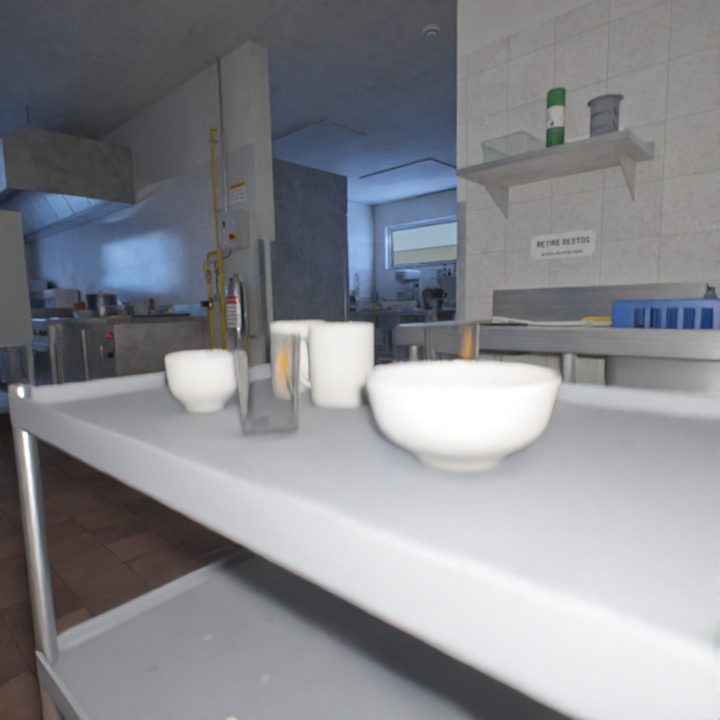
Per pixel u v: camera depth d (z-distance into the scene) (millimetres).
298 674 622
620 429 455
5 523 2242
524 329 1375
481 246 2240
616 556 230
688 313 1417
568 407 554
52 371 4284
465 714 556
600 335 1240
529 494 306
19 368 5449
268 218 3437
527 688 174
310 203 3779
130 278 4874
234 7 2874
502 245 2170
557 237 2001
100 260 5359
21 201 5965
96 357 3760
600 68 1835
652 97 1733
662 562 224
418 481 333
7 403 3975
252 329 3536
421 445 337
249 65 3257
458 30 2211
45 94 3969
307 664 639
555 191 1992
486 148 2176
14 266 3804
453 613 190
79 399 669
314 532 241
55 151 4127
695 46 1635
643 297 1795
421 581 199
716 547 236
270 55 3430
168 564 1851
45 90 3898
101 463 419
